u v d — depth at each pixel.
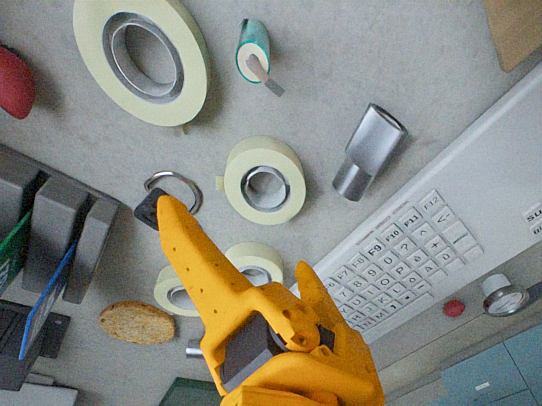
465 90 0.186
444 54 0.170
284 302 0.106
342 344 0.118
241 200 0.204
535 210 0.248
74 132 0.175
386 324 0.357
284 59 0.162
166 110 0.157
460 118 0.199
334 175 0.218
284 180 0.205
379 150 0.179
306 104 0.180
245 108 0.177
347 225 0.256
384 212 0.234
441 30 0.161
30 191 0.181
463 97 0.189
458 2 0.153
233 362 0.112
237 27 0.149
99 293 0.277
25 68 0.142
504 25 0.153
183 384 0.423
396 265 0.279
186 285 0.114
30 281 0.220
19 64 0.139
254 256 0.245
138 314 0.292
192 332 0.346
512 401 1.814
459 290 0.355
